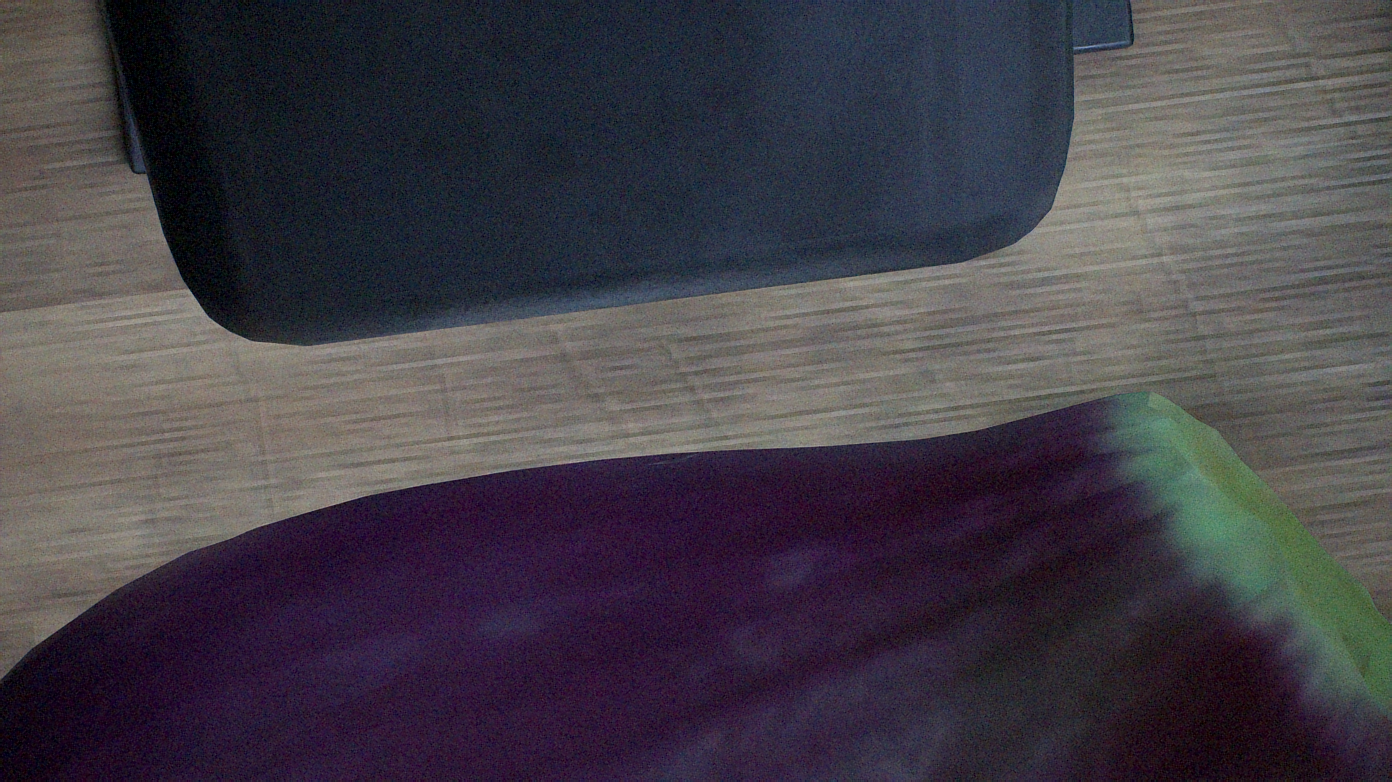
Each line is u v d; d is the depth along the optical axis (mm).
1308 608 124
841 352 395
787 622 121
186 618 129
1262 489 139
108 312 394
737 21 209
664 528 127
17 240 393
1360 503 398
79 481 396
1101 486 125
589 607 122
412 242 219
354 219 217
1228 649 121
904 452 131
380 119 212
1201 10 391
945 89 214
